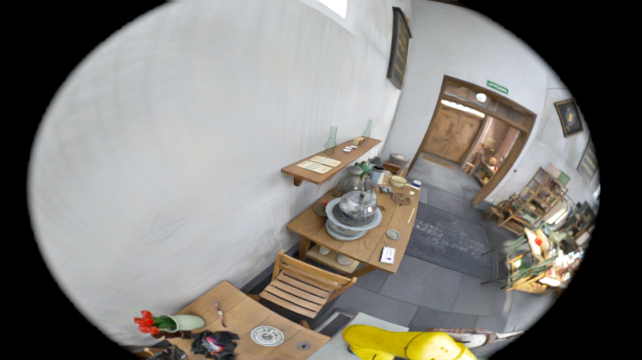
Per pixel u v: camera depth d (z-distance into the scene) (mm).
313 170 587
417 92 1757
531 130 812
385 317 816
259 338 311
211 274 527
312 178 542
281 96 389
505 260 1072
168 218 298
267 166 528
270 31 181
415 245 1579
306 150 671
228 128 329
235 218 523
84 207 98
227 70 217
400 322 736
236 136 362
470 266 1176
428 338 98
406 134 2365
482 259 1223
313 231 841
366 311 900
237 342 275
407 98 1924
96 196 124
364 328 300
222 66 201
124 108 112
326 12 178
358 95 765
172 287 340
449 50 840
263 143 454
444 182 3080
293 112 472
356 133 1068
